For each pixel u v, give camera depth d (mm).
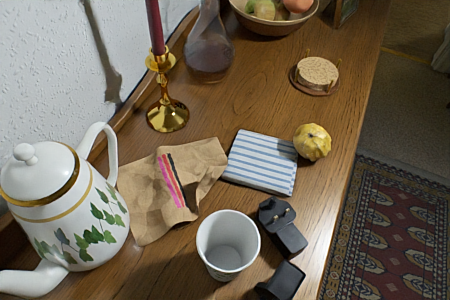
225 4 897
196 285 464
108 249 415
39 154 319
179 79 713
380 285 1298
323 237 517
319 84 689
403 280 1315
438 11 2573
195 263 482
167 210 502
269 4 762
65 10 431
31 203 308
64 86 482
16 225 454
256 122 652
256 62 762
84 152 390
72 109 517
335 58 788
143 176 562
